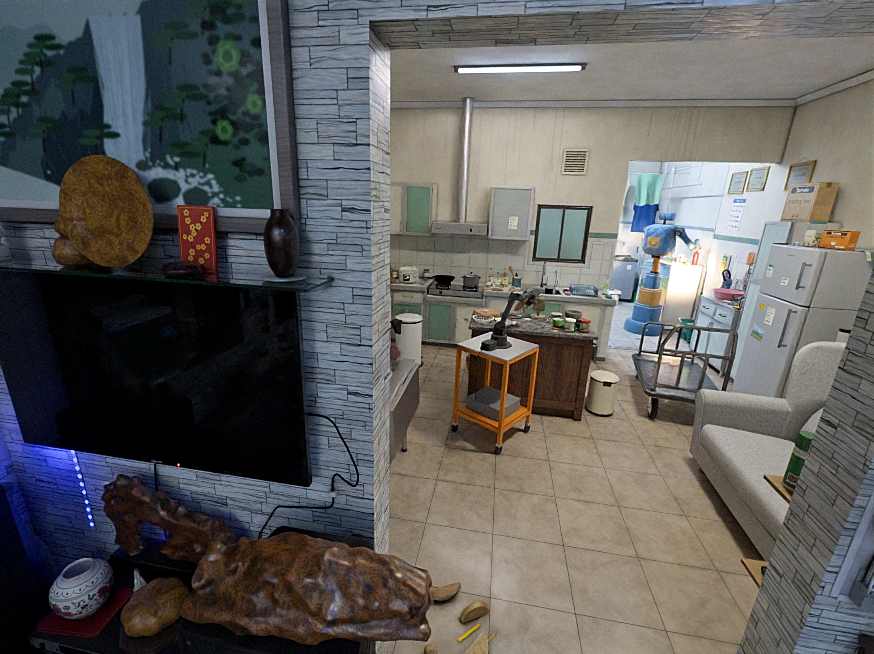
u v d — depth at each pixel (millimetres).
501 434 3012
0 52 979
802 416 2668
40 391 1176
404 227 5206
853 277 3108
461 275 5590
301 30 861
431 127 5132
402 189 5075
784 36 841
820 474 1038
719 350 4710
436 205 5378
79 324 1080
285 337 980
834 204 3795
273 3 825
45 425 1212
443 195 5342
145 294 1016
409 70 3886
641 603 1930
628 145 4804
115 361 1095
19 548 1153
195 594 851
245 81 897
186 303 1002
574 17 791
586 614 1868
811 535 1050
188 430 1118
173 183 996
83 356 1110
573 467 2936
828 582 1005
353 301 1017
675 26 813
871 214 3404
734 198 5465
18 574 1146
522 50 3299
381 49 925
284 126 891
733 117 4545
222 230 989
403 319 4433
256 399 1047
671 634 1793
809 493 1068
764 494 2107
